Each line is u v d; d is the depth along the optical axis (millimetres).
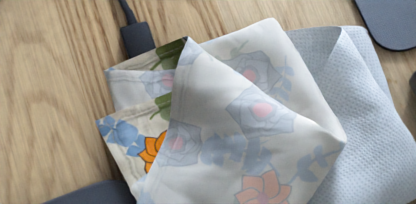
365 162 444
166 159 455
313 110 449
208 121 453
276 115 440
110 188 455
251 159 438
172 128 462
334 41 476
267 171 434
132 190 448
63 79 491
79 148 477
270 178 433
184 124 460
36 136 480
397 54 495
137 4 506
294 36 482
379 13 499
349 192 441
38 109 485
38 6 506
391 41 493
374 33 495
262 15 504
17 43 498
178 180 449
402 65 493
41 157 476
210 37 499
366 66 462
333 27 475
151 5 506
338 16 503
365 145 446
